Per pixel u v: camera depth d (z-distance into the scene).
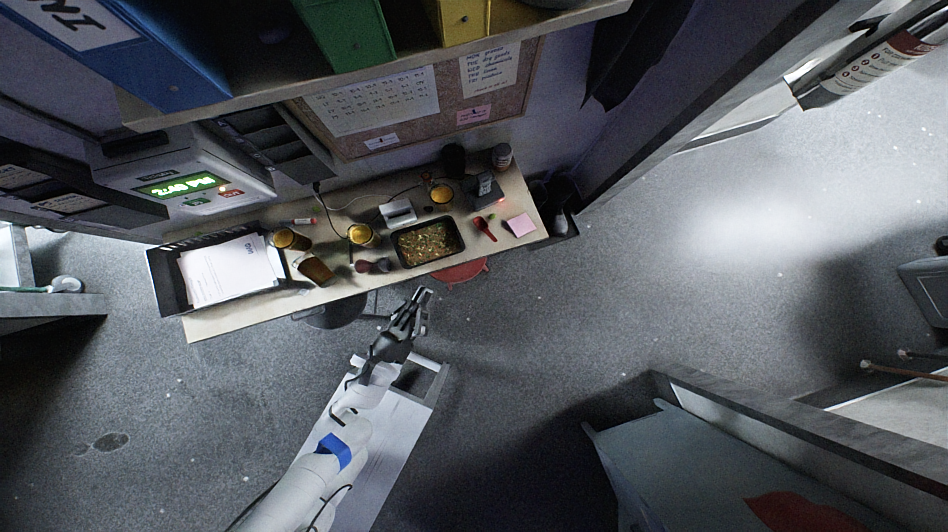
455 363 1.761
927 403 1.448
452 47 0.368
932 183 1.979
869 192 1.964
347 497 0.990
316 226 1.104
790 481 0.990
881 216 1.939
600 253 1.877
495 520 1.640
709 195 1.947
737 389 1.292
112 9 0.241
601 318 1.814
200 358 1.749
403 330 0.631
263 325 1.781
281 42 0.363
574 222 1.882
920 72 2.107
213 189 0.753
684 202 1.938
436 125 0.907
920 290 1.812
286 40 0.364
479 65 0.728
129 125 0.347
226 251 1.079
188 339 1.036
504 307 1.816
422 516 1.638
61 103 0.550
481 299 1.822
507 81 0.812
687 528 0.934
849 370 1.789
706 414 1.429
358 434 0.593
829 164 1.990
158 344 1.758
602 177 1.489
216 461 1.667
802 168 1.984
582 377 1.759
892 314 1.844
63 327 1.763
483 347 1.777
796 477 0.998
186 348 1.756
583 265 1.864
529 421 1.718
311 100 0.684
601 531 1.640
